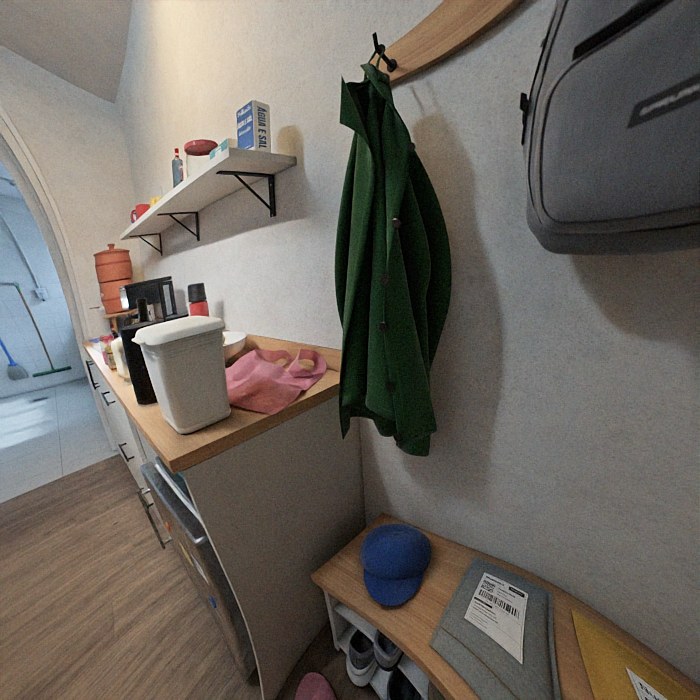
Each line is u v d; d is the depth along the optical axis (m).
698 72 0.228
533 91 0.349
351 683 0.778
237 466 0.605
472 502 0.719
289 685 0.785
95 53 1.398
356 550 0.792
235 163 0.713
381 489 0.919
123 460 1.939
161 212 1.093
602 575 0.545
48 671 0.915
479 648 0.499
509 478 0.640
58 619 1.021
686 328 0.390
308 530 0.791
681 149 0.233
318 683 0.767
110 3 1.207
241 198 1.011
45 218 1.560
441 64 0.503
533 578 0.629
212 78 0.970
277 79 0.772
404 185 0.510
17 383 3.350
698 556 0.455
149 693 0.819
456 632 0.523
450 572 0.681
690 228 0.287
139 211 1.301
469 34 0.452
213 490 0.563
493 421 0.642
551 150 0.286
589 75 0.258
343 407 0.673
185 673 0.834
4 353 3.254
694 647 0.501
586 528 0.541
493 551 0.705
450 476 0.746
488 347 0.614
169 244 1.528
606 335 0.455
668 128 0.234
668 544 0.470
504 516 0.666
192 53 1.011
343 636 0.841
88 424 2.476
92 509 1.473
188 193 0.910
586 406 0.502
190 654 0.867
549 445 0.565
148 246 1.795
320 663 0.820
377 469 0.907
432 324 0.662
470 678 0.478
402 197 0.506
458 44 0.465
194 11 0.938
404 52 0.523
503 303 0.572
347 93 0.484
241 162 0.714
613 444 0.480
